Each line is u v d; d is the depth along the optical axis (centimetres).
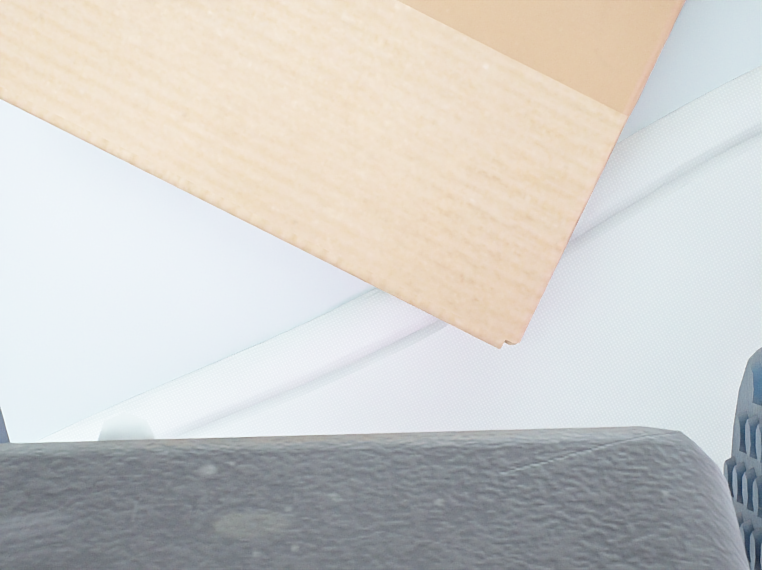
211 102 31.2
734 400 42.6
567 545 6.8
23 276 44.3
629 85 30.1
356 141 31.0
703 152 40.9
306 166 31.3
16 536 6.9
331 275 43.1
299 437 7.5
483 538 6.8
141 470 7.3
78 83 31.4
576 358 42.8
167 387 44.5
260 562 6.7
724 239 41.5
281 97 31.0
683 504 7.0
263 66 30.9
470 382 43.4
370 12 30.3
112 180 43.2
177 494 7.1
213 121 31.3
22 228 43.9
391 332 43.3
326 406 44.1
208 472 7.2
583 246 42.0
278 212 31.6
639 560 6.7
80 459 7.3
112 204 43.4
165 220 43.3
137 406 44.8
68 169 43.2
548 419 43.4
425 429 43.9
